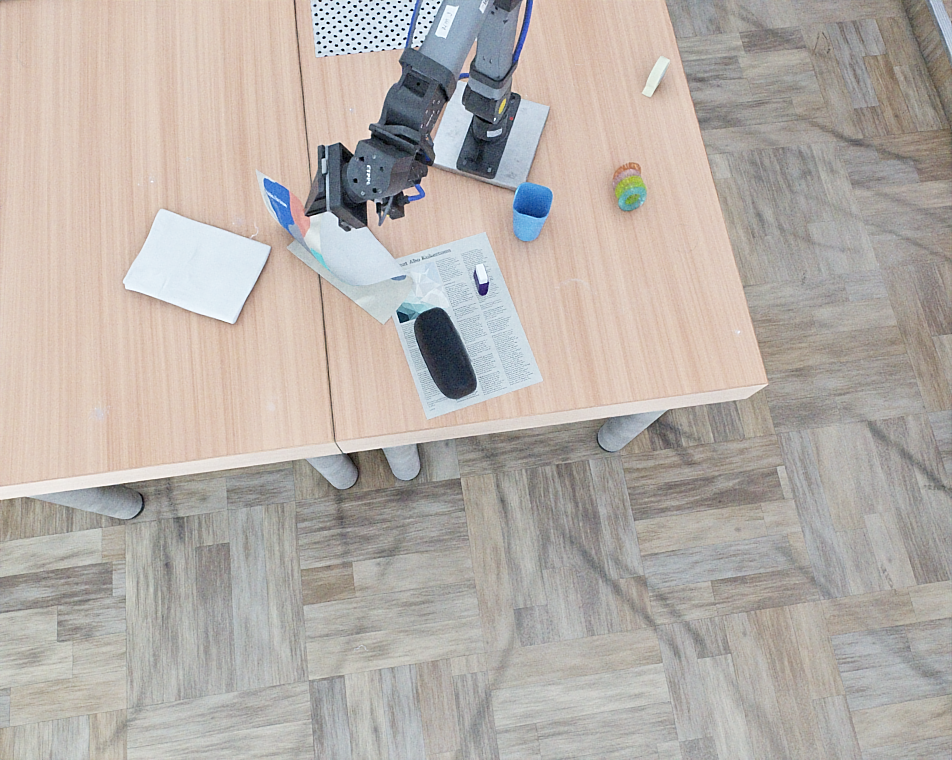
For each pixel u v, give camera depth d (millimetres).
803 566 1891
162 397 1172
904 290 2126
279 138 1315
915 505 1945
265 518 1888
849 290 2121
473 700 1777
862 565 1896
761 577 1880
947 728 1789
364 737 1747
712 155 2239
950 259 2159
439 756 1739
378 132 912
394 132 905
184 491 1902
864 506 1940
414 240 1265
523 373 1200
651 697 1790
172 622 1809
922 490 1957
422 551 1875
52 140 1301
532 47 1388
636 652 1819
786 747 1766
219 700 1761
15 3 1384
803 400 2021
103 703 1752
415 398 1183
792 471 1962
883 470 1970
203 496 1900
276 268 1242
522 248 1266
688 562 1886
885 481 1962
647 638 1829
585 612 1843
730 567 1885
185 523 1879
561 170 1313
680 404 1264
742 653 1825
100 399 1168
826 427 2000
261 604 1827
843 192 2215
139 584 1833
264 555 1861
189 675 1775
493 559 1874
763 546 1903
